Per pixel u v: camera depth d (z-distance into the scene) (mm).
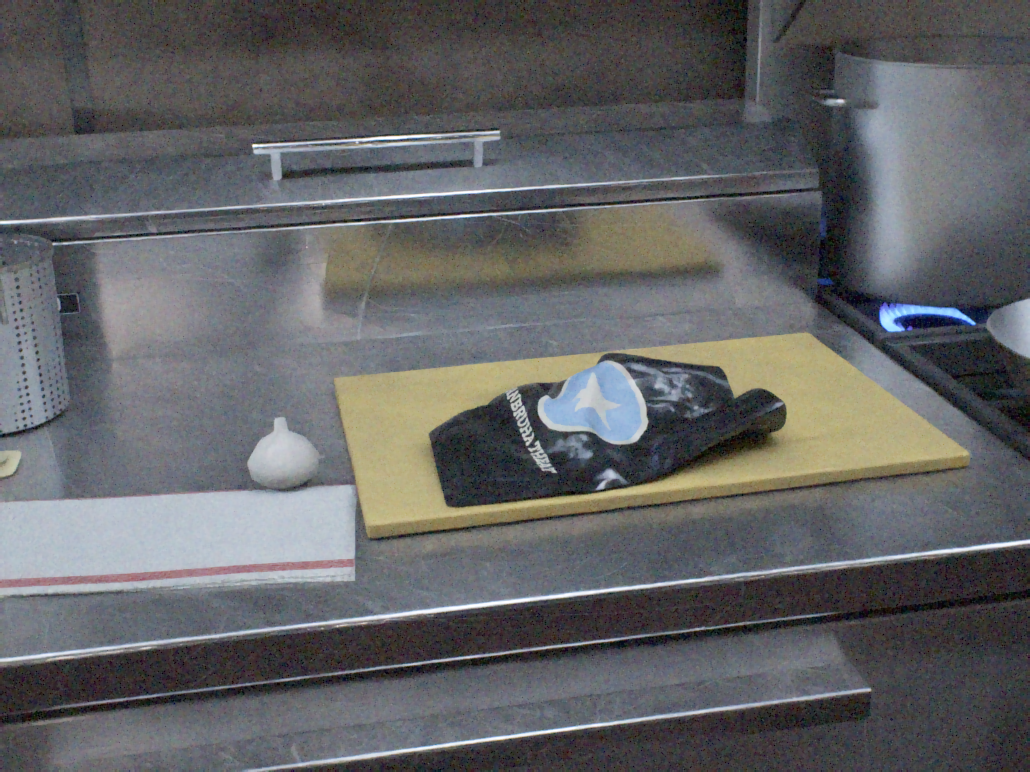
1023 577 887
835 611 870
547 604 828
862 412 1064
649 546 886
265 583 851
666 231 1332
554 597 829
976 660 915
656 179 1316
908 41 1488
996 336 1153
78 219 1227
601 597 833
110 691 794
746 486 953
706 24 1609
